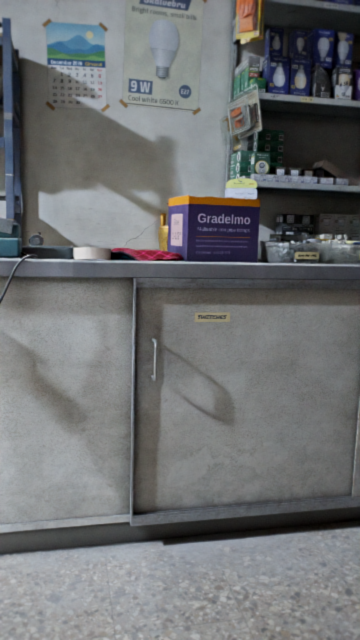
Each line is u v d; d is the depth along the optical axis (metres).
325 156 3.197
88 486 1.472
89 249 1.390
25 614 1.244
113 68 2.876
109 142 2.928
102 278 1.396
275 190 3.142
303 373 1.539
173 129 2.989
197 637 1.188
